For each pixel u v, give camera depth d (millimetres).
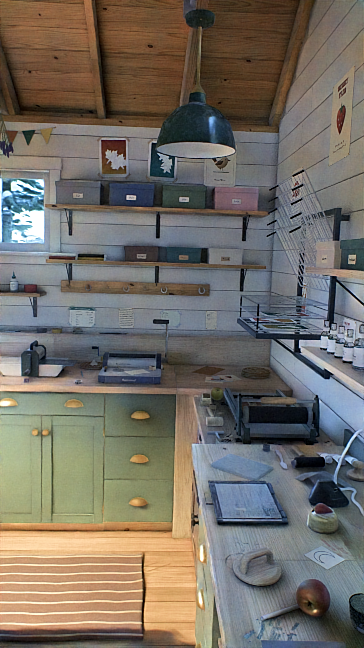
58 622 2194
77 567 2584
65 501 2851
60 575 2519
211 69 3037
